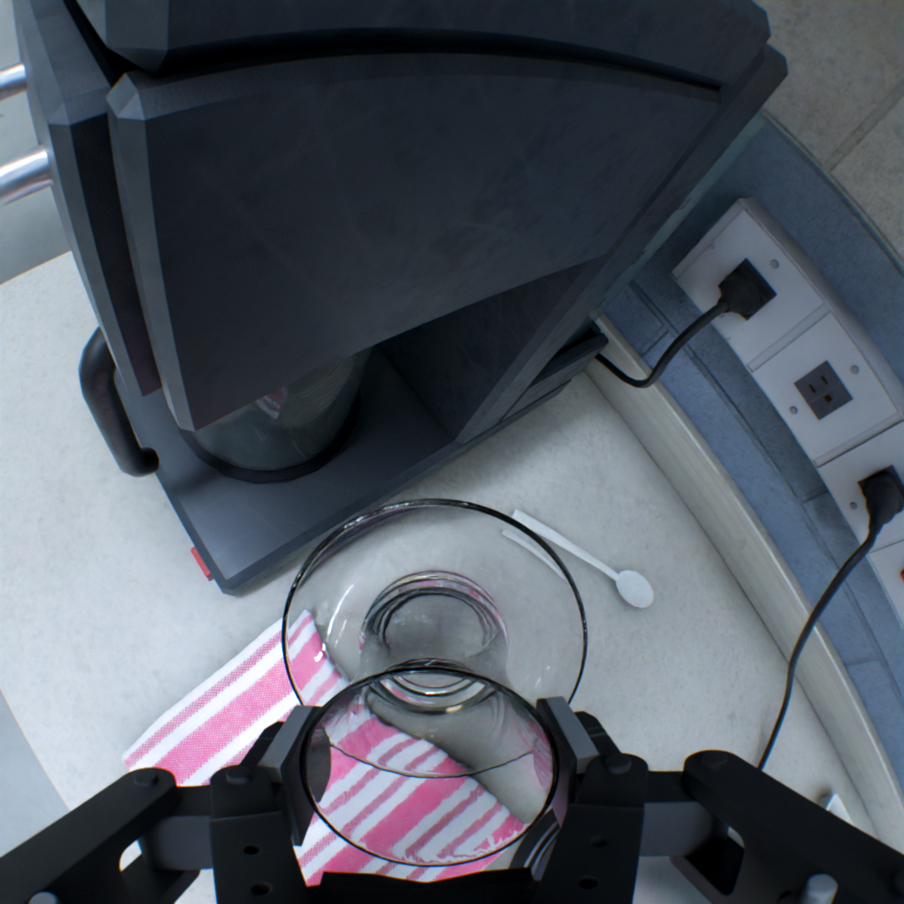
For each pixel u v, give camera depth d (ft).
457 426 1.183
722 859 0.227
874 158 0.712
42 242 1.324
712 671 1.386
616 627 1.347
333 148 0.229
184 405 0.350
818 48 0.658
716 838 0.235
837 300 0.917
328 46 0.182
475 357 1.011
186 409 0.355
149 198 0.184
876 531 0.838
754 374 1.117
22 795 2.520
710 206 1.107
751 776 0.231
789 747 1.360
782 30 0.691
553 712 0.377
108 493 1.071
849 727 1.330
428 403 1.232
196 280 0.250
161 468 1.002
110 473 1.090
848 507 1.037
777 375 1.065
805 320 0.947
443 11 0.179
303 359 0.410
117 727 0.877
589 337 1.338
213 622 1.046
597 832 0.192
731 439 1.413
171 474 1.002
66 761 0.800
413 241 0.359
